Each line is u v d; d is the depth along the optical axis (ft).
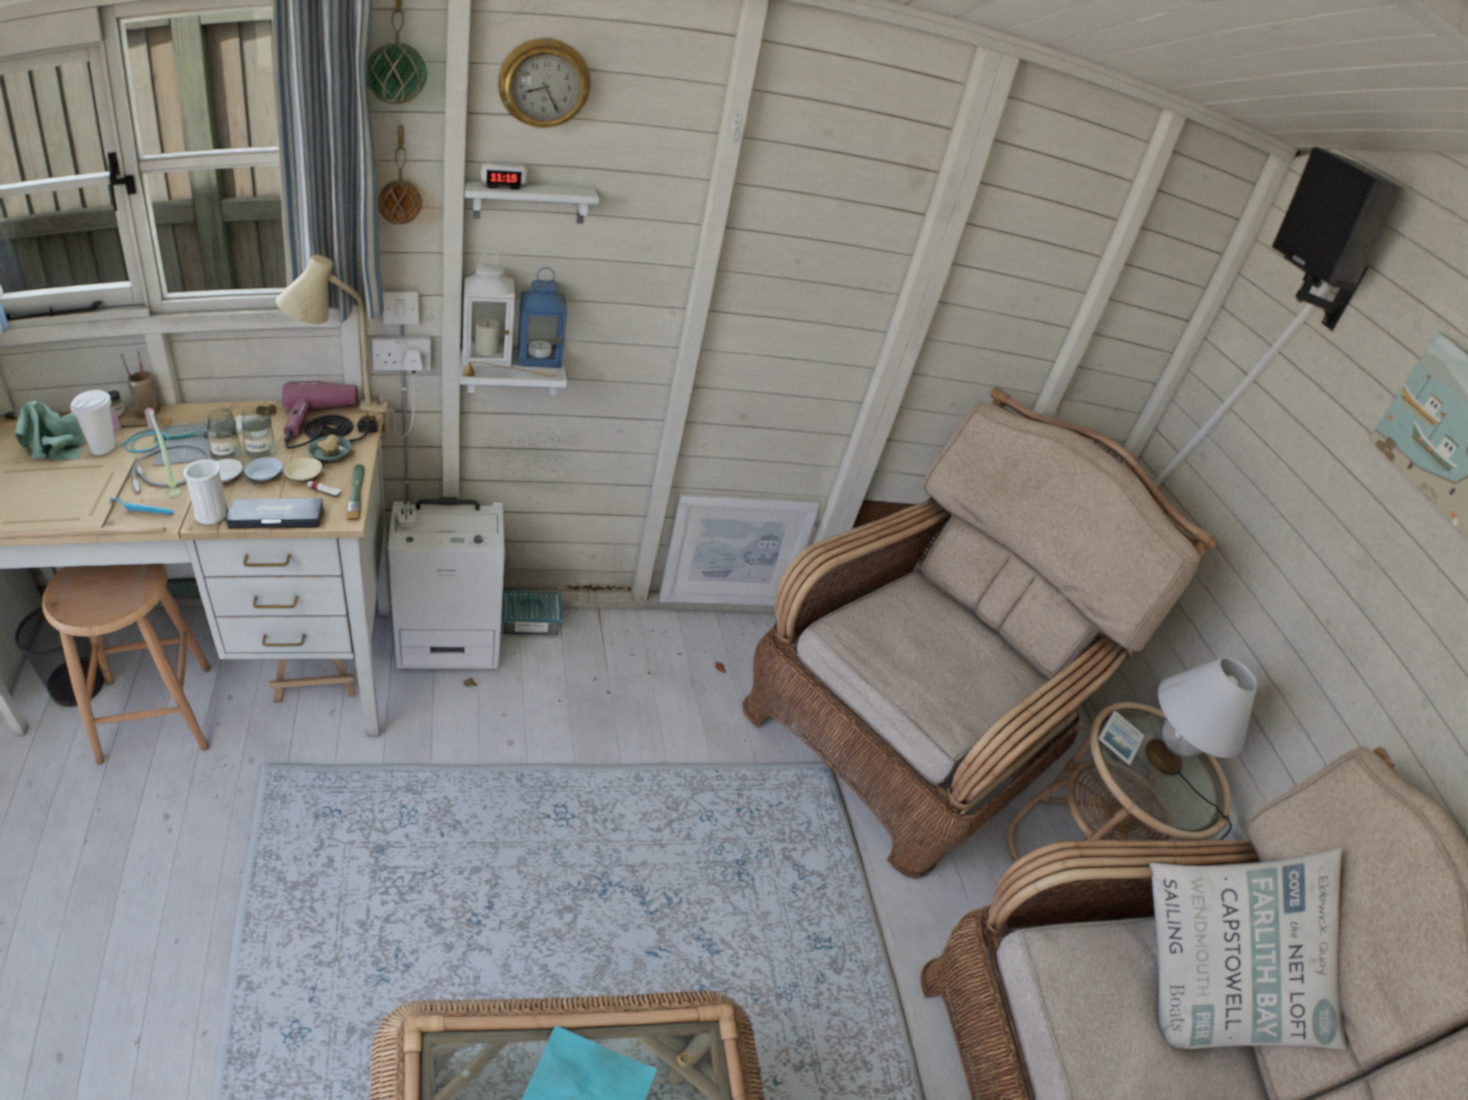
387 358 6.552
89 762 7.105
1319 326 5.060
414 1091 4.302
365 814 7.009
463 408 7.091
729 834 7.164
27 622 7.842
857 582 7.323
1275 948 4.168
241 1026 5.744
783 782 7.568
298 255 5.693
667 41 4.803
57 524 5.469
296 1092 5.483
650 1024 4.685
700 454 7.600
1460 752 4.140
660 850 7.012
